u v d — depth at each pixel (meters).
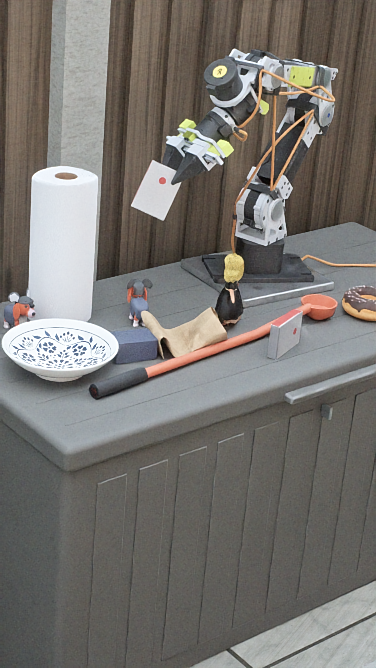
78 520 2.130
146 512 2.223
